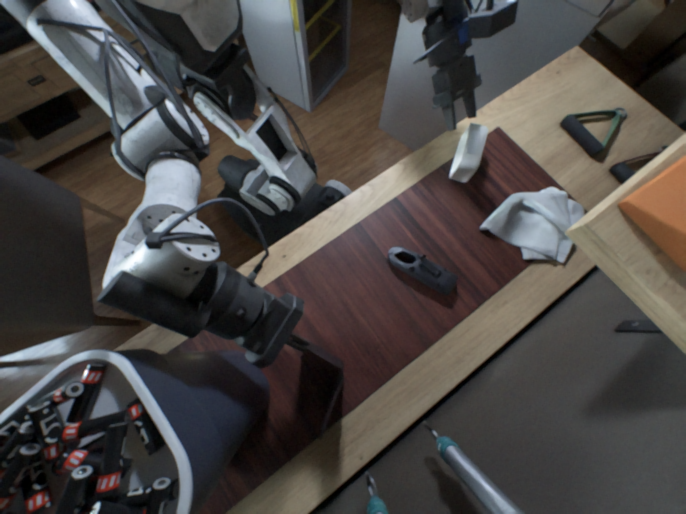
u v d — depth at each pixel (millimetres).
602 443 277
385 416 543
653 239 258
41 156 1522
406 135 1658
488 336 584
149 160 382
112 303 239
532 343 540
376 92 1846
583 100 751
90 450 221
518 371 487
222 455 263
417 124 1534
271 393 550
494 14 425
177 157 393
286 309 398
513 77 1042
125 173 1669
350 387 554
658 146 714
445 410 534
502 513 216
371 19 2022
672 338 259
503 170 689
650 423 263
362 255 627
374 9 2049
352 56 1927
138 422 226
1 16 377
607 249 261
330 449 527
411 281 612
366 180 1670
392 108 1563
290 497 506
